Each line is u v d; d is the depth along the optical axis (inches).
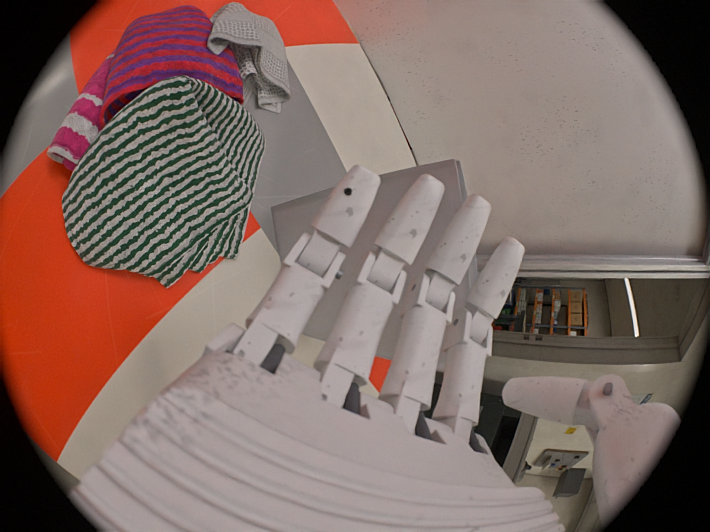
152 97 4.74
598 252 16.30
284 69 10.63
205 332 9.53
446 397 2.69
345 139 15.61
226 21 6.21
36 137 3.01
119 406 6.20
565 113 12.00
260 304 2.42
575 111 11.32
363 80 17.01
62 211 4.85
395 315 8.60
